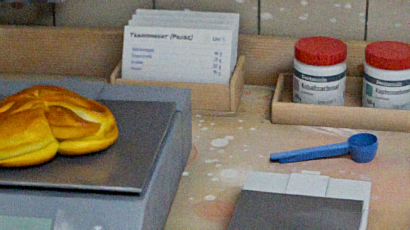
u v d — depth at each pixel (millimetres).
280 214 1070
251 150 1296
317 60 1342
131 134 1093
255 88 1468
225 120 1370
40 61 1476
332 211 1080
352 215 1075
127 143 1074
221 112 1377
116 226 980
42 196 992
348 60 1453
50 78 1474
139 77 1381
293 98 1393
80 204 989
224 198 1186
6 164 1000
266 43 1447
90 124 1026
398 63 1338
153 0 1449
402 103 1369
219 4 1446
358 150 1261
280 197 1101
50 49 1466
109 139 1051
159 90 1228
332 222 1060
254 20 1455
